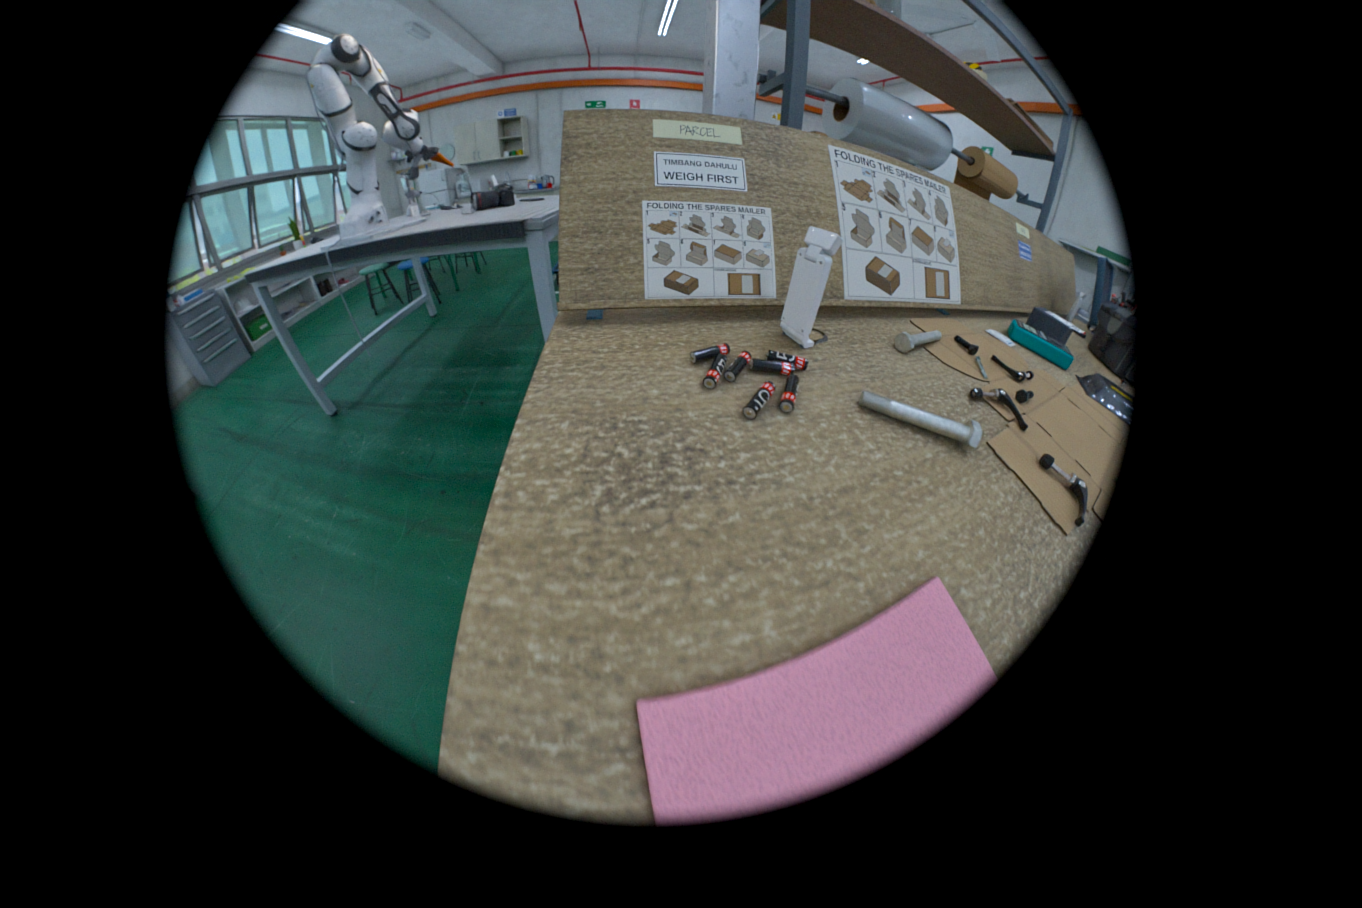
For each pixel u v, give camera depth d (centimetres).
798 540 14.7
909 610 9.0
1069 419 17.6
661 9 218.9
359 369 144.0
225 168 124.4
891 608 9.5
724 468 19.9
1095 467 10.7
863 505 16.1
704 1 197.7
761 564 13.7
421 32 156.8
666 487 18.6
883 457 19.5
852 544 13.9
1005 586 7.9
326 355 154.2
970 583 9.2
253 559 36.4
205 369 89.3
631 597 12.3
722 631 10.6
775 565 13.5
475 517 80.7
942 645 6.7
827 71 314.1
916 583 10.6
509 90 347.7
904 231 44.1
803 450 21.0
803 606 11.2
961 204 46.1
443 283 285.0
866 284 43.6
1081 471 11.3
